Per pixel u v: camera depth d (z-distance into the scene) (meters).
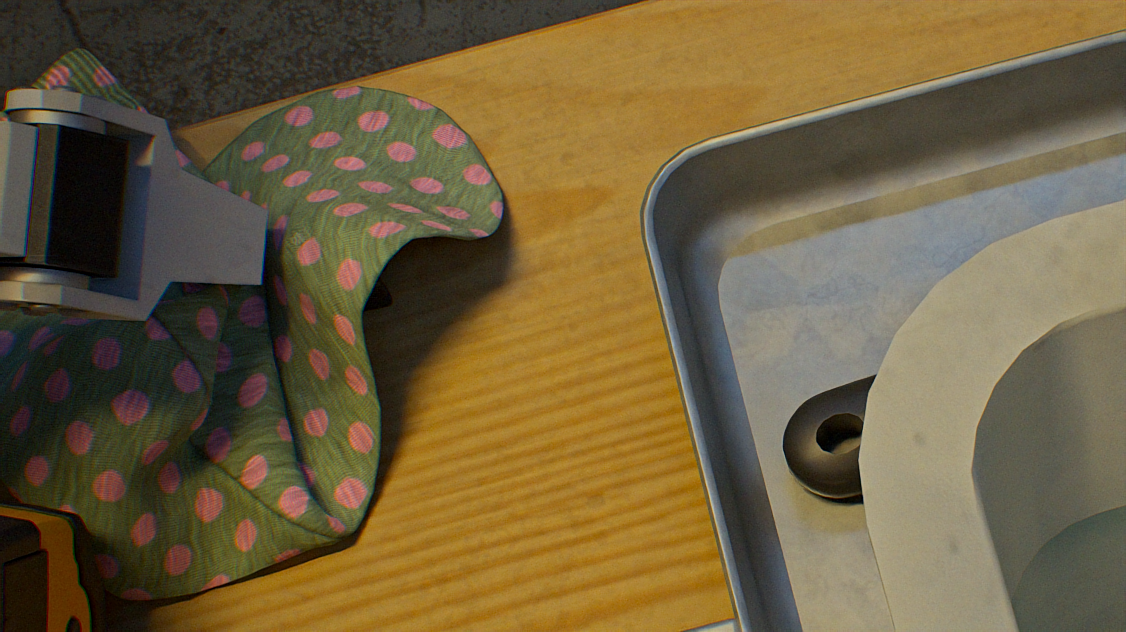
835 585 0.557
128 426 0.548
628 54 0.619
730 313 0.585
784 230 0.592
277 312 0.584
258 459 0.568
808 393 0.575
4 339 0.598
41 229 0.487
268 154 0.605
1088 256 0.353
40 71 1.692
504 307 0.594
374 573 0.571
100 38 1.698
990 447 0.358
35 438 0.554
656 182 0.570
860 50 0.614
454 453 0.581
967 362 0.348
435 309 0.596
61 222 0.490
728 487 0.557
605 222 0.601
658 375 0.584
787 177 0.590
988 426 0.352
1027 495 0.392
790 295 0.585
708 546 0.567
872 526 0.340
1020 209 0.589
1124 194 0.589
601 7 1.674
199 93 1.674
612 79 0.616
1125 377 0.371
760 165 0.583
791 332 0.582
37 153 0.487
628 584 0.565
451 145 0.608
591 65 0.618
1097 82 0.587
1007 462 0.372
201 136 0.620
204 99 1.672
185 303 0.556
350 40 1.680
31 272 0.491
